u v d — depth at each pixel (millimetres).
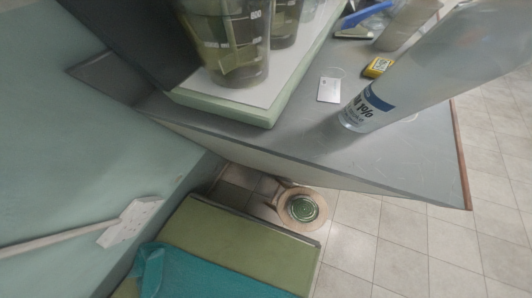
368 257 815
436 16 445
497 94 1456
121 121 272
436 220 905
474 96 1442
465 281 764
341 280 767
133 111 283
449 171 202
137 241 502
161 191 490
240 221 587
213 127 240
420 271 785
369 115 188
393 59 334
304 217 523
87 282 386
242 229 573
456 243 846
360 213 925
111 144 276
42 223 238
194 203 616
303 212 551
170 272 500
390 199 966
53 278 298
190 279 491
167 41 177
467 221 902
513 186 1007
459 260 808
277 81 223
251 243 550
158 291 475
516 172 1057
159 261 495
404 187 191
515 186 1007
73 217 277
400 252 826
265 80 224
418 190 189
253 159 427
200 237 559
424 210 933
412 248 835
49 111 188
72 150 228
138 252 515
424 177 198
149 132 339
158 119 293
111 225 344
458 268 791
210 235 562
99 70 201
